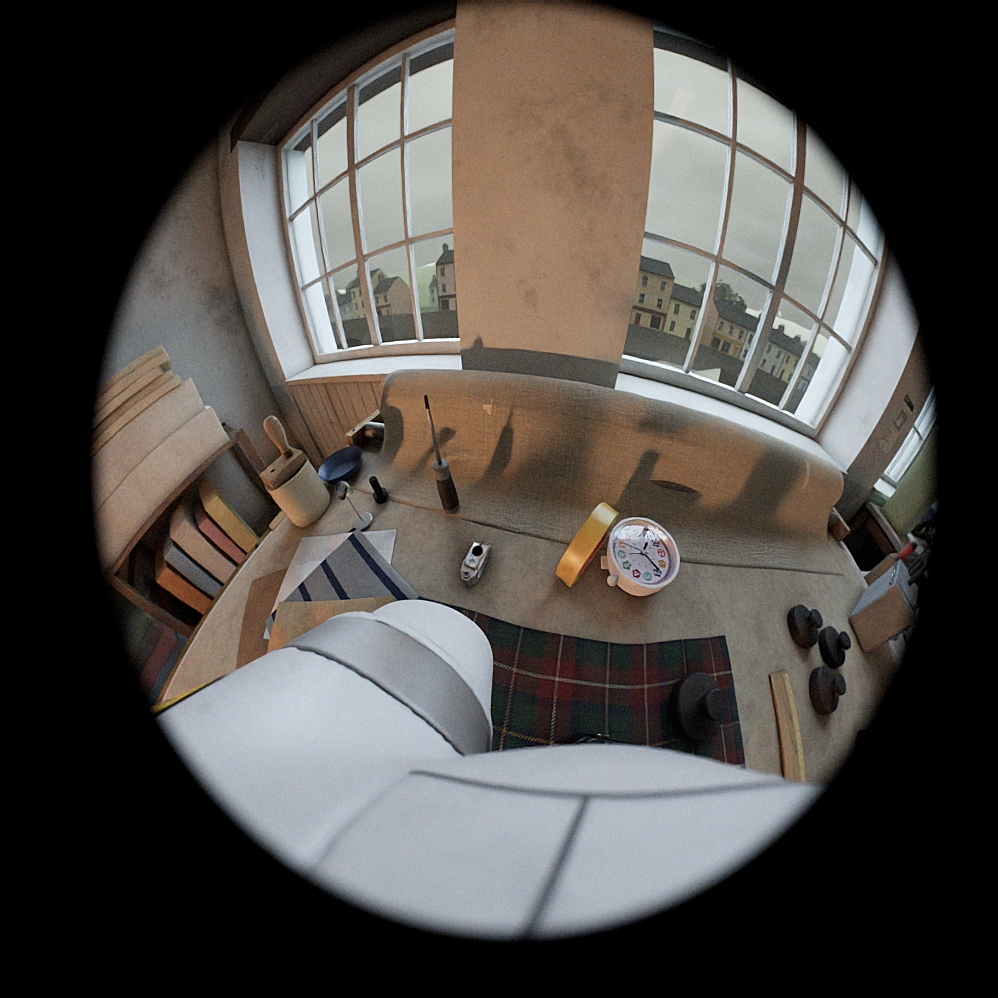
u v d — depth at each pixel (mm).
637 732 134
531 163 303
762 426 571
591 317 516
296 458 278
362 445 497
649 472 366
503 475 414
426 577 273
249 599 182
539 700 170
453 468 430
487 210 396
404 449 451
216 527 534
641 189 282
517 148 281
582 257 428
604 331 529
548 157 286
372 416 529
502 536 330
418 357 931
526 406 375
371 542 303
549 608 249
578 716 156
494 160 307
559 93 165
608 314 498
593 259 424
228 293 540
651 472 365
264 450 1101
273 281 663
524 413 377
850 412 342
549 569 290
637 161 241
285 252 652
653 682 170
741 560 268
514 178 334
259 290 603
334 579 243
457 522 346
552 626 232
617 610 242
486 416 394
